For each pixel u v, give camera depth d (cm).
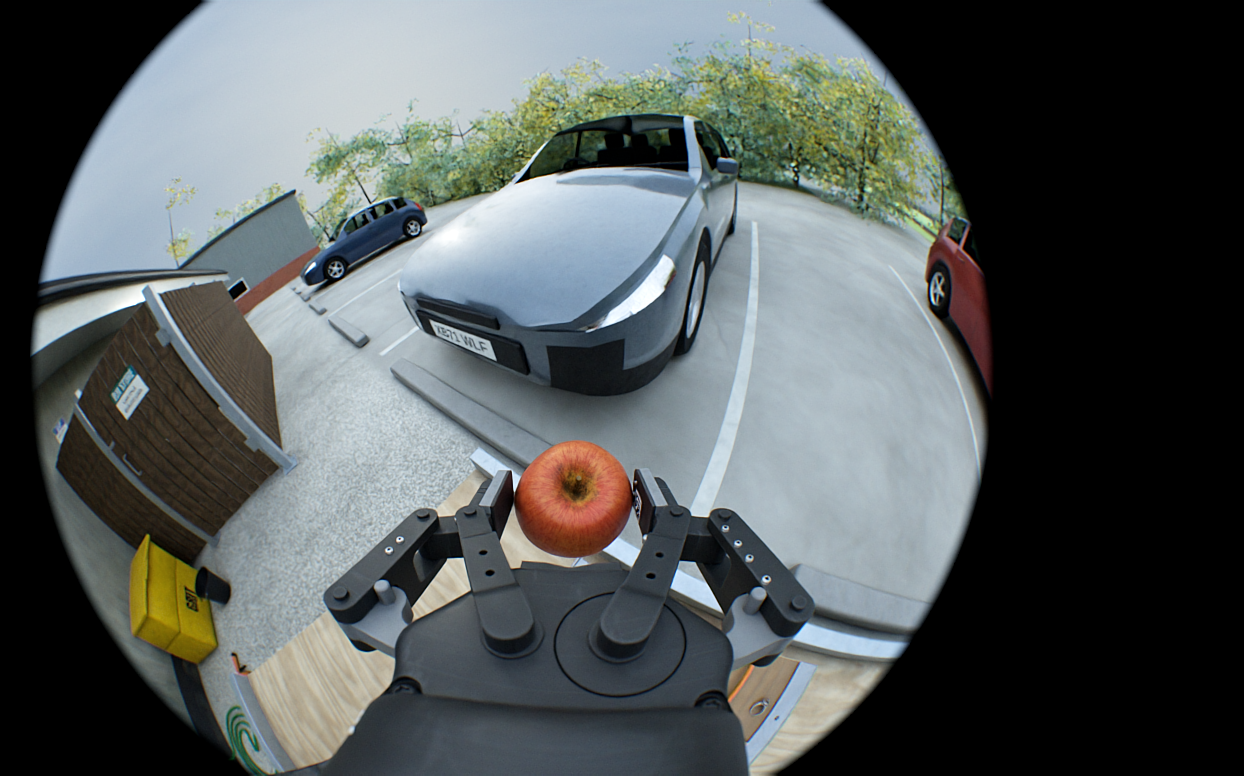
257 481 136.7
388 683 32.9
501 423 133.8
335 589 5.6
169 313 82.8
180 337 86.3
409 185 1878.5
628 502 11.9
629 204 108.6
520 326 100.3
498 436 128.3
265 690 22.4
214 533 108.8
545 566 7.4
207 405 104.7
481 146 1381.4
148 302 63.4
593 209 114.3
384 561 7.3
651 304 81.4
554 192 147.1
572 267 94.2
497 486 12.6
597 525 10.9
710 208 112.9
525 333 100.8
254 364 224.1
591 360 91.4
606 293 82.3
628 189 120.8
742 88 393.2
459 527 9.4
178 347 85.5
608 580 6.4
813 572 41.9
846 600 25.4
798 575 44.9
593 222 106.4
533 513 12.0
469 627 5.1
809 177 530.4
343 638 41.4
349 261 632.7
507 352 114.4
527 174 228.7
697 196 101.7
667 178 121.6
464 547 7.6
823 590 34.8
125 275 98.3
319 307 439.6
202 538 100.0
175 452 87.6
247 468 130.2
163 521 75.5
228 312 217.5
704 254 117.4
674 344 110.5
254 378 199.4
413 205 707.8
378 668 35.8
